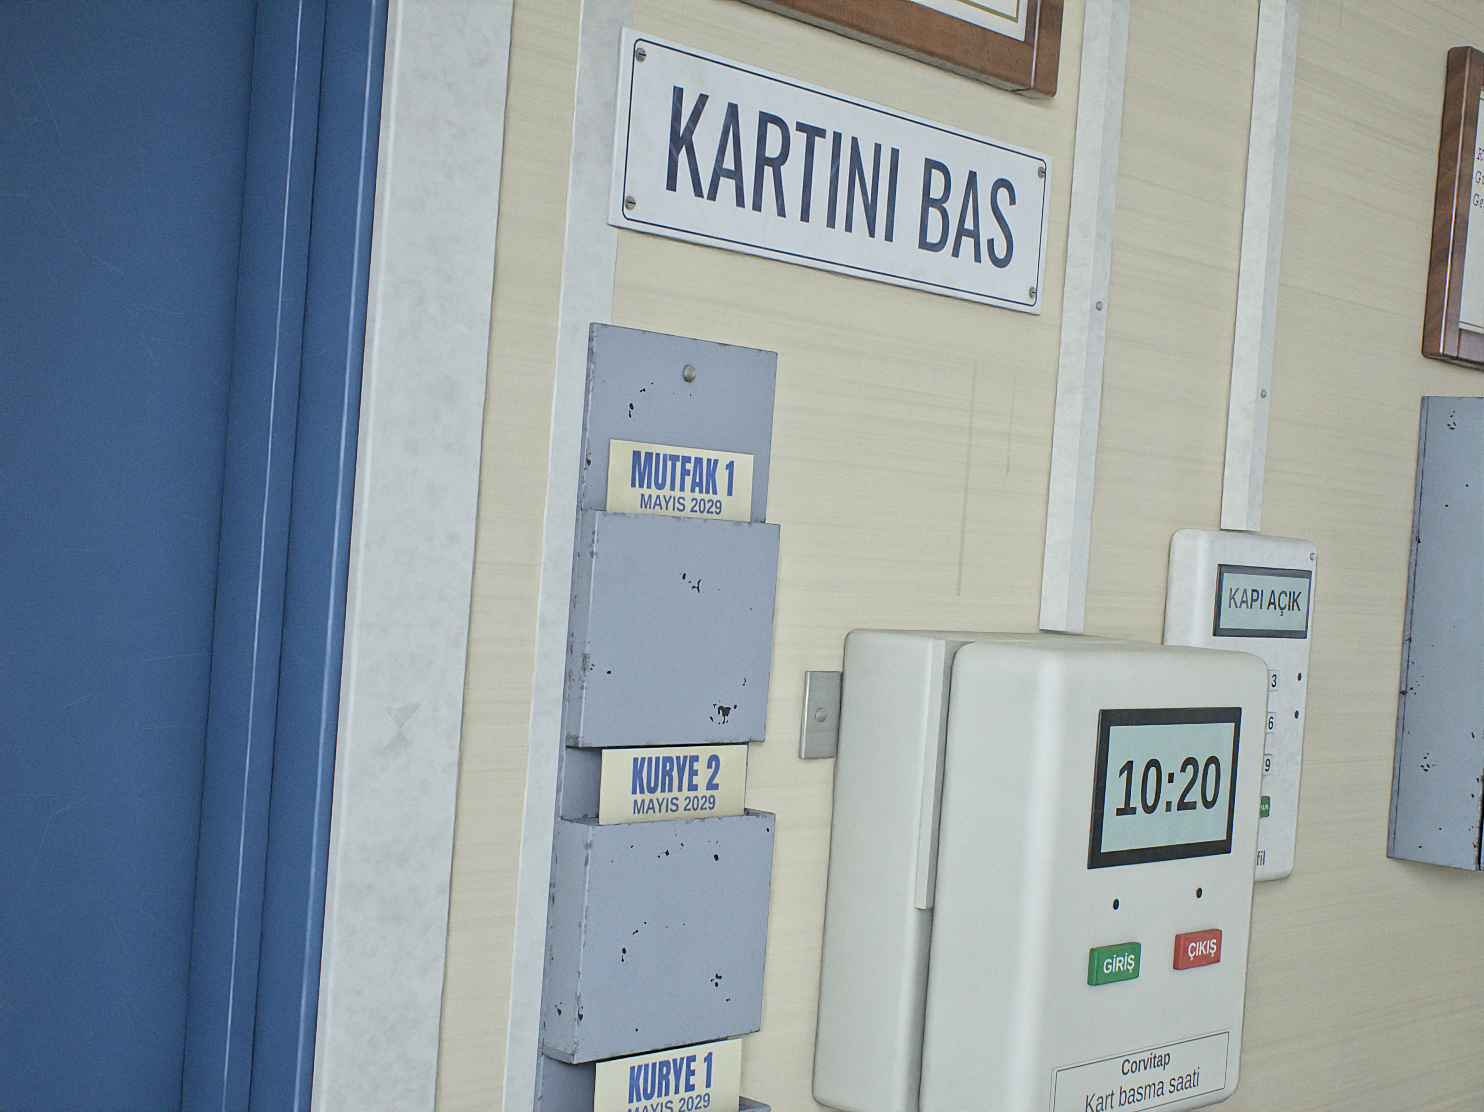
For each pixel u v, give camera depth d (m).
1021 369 1.095
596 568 0.869
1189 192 1.198
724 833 0.920
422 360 0.808
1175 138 1.184
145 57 0.790
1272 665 1.242
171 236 0.802
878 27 0.973
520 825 0.868
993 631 1.092
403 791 0.814
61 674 0.781
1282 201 1.237
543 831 0.875
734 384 0.934
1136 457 1.176
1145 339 1.175
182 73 0.801
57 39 0.764
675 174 0.902
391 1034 0.817
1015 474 1.097
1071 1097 0.949
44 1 0.760
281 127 0.806
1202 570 1.185
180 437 0.810
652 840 0.889
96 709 0.792
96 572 0.789
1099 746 0.946
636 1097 0.890
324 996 0.798
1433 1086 1.495
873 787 0.985
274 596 0.810
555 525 0.870
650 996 0.894
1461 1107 1.530
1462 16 1.425
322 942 0.801
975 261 1.053
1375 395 1.371
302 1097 0.799
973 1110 0.940
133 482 0.797
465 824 0.848
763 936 0.942
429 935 0.828
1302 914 1.344
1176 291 1.195
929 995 0.961
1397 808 1.414
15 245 0.758
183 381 0.810
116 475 0.792
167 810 0.817
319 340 0.805
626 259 0.891
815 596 0.991
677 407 0.910
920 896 0.965
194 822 0.825
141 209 0.793
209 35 0.809
